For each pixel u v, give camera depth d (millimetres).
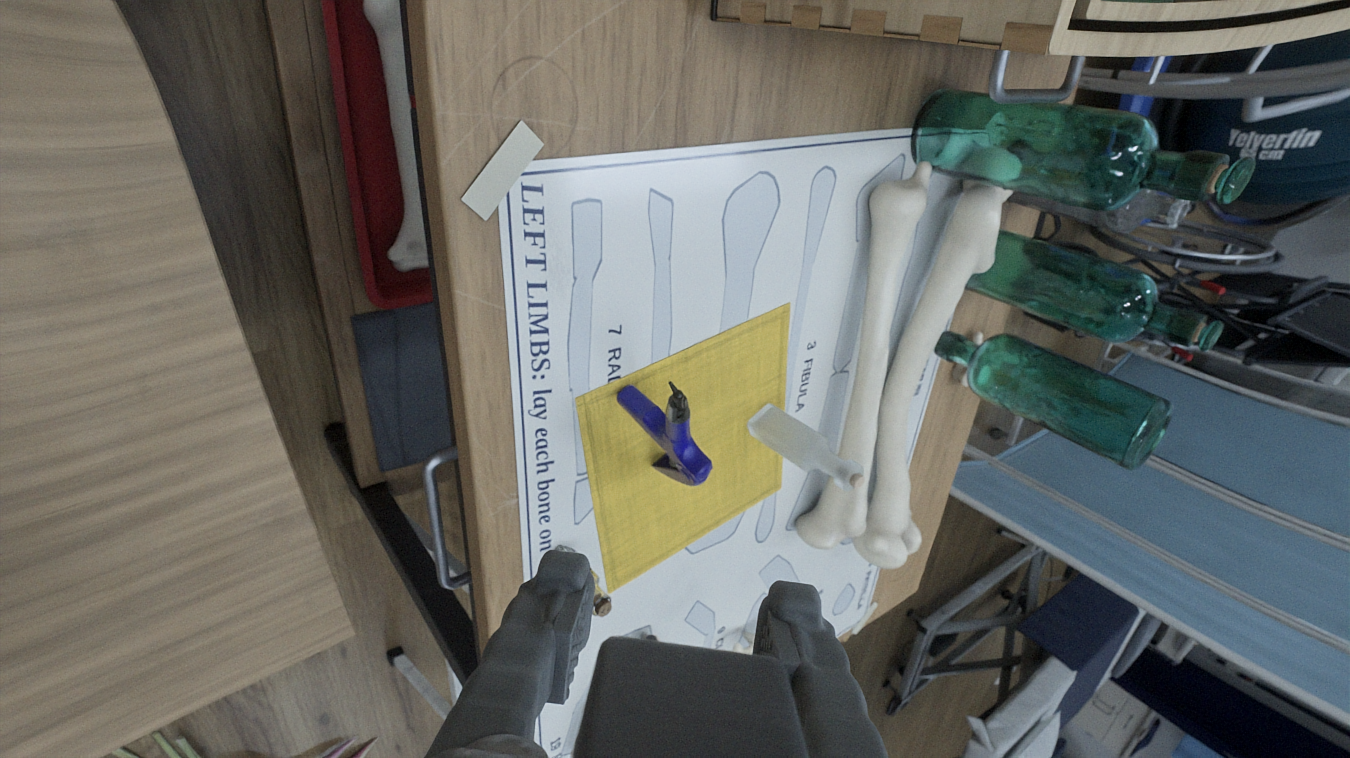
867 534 769
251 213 1001
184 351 411
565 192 395
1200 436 2548
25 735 459
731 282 508
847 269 584
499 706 152
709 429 567
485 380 420
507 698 156
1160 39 310
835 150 512
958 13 287
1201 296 4108
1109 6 266
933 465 866
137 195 364
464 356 405
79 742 480
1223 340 2314
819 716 164
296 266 1071
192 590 479
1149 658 4999
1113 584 1717
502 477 462
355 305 933
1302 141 1918
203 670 511
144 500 434
